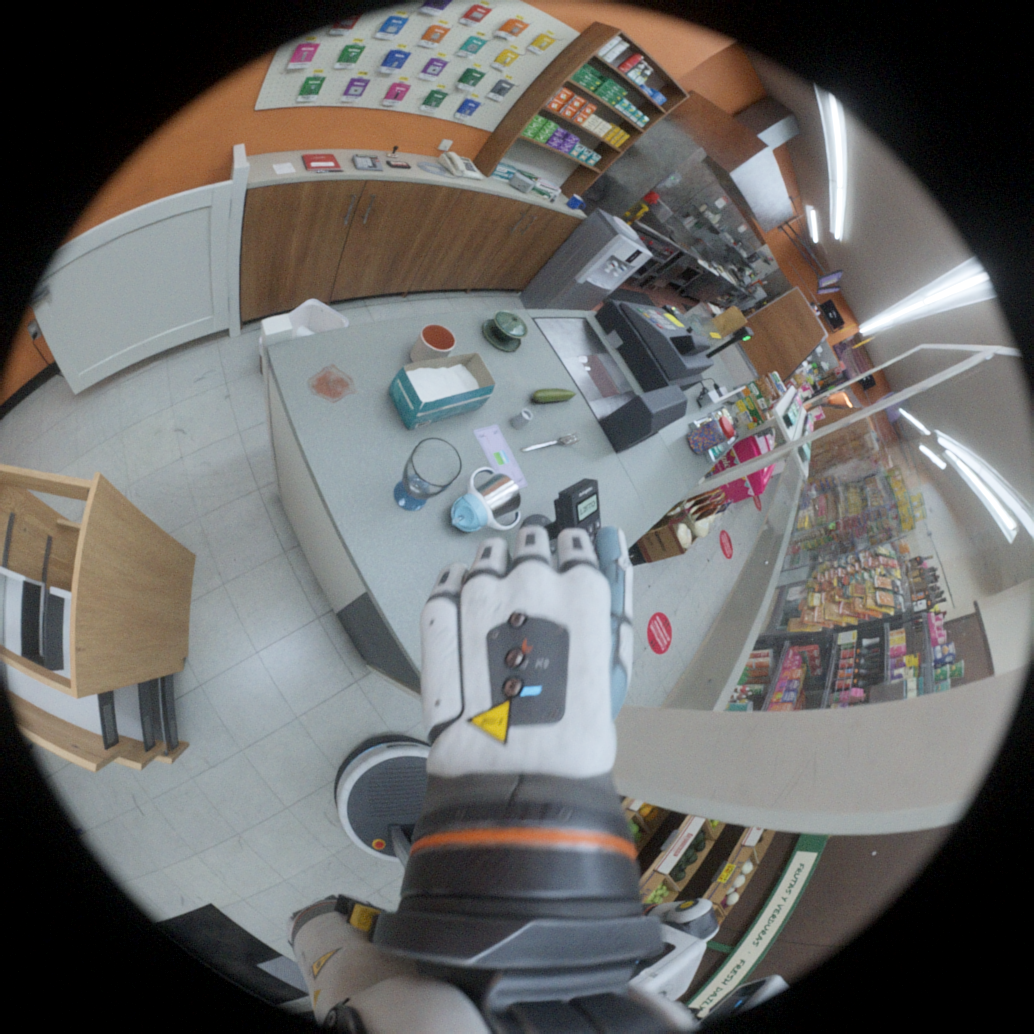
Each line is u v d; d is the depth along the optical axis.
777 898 0.719
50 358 0.507
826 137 0.797
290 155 0.737
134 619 0.559
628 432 0.954
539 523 0.783
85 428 0.781
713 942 0.682
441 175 1.156
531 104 0.921
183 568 0.944
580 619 0.127
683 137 1.551
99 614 0.389
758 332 2.335
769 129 1.287
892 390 5.553
